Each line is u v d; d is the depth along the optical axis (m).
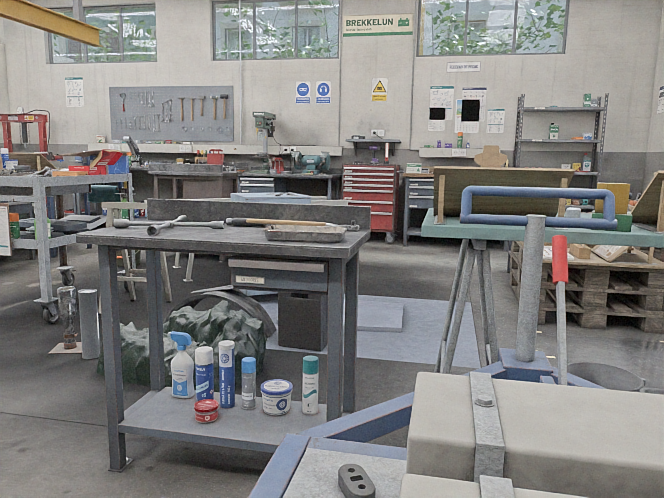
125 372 2.561
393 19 6.883
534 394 0.728
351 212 1.884
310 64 7.192
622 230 1.782
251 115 7.470
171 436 1.773
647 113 6.463
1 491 1.721
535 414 0.670
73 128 8.064
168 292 3.921
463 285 1.924
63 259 4.367
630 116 6.506
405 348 3.090
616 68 6.455
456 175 1.907
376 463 0.917
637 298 3.655
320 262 1.563
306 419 1.865
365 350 3.046
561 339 1.077
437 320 3.641
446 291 4.449
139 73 7.710
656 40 6.323
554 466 0.583
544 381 1.095
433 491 0.511
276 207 1.937
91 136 8.023
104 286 1.735
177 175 5.463
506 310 3.915
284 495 0.826
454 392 0.729
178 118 7.676
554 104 6.657
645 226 1.909
